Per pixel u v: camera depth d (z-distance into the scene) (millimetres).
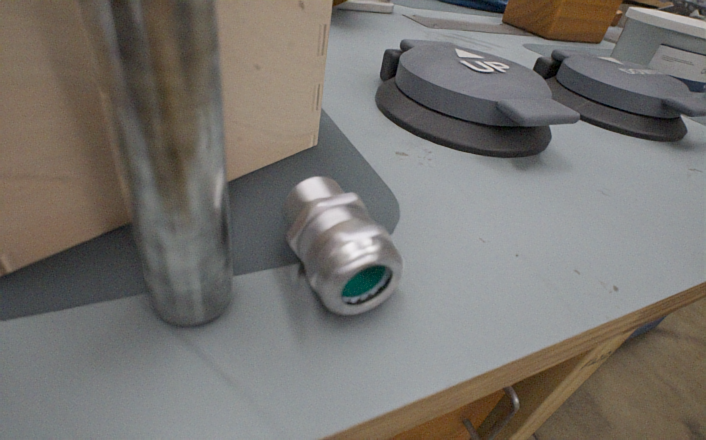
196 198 73
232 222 128
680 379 1089
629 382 1055
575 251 145
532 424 550
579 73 276
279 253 120
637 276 139
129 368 85
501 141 200
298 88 151
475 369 98
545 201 172
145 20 53
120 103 60
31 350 84
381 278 104
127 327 92
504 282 126
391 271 100
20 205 93
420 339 103
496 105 193
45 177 94
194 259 82
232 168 143
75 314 93
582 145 234
